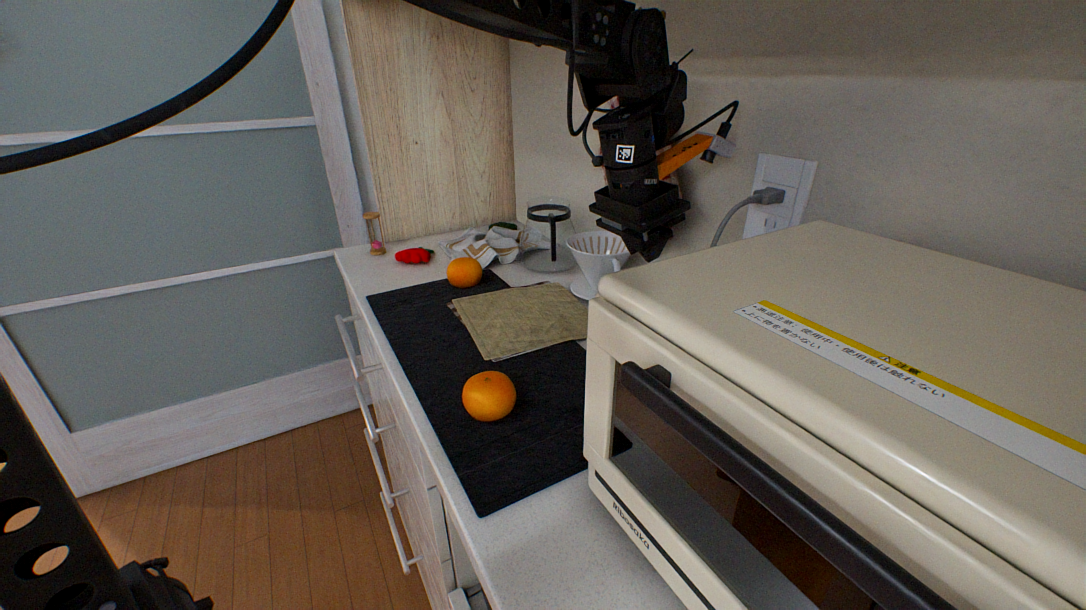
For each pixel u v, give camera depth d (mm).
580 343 667
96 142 144
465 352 642
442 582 746
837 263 337
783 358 231
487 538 395
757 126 549
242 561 1326
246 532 1408
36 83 1127
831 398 204
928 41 394
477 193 1114
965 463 170
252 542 1379
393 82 932
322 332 1715
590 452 372
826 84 472
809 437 200
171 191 1336
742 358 234
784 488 186
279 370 1693
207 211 1397
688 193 667
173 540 1388
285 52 1337
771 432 208
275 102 1372
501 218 1173
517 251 933
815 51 473
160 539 1391
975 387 209
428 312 747
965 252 406
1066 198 346
